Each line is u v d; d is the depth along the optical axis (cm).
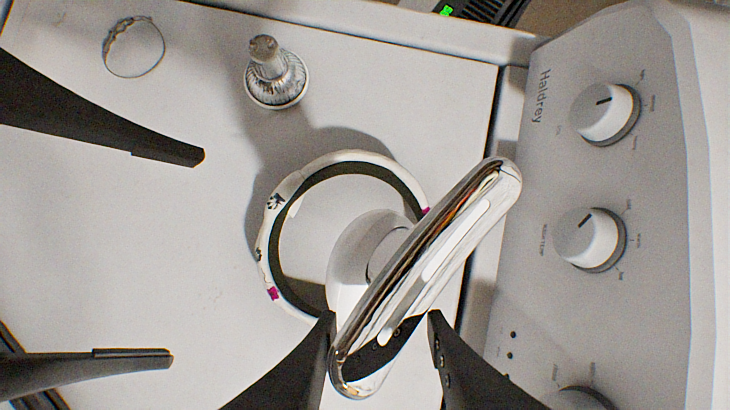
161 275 37.6
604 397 26.0
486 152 41.9
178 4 41.8
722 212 23.9
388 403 36.2
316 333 12.3
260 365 36.5
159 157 13.0
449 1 97.8
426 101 40.7
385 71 41.1
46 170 38.9
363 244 14.7
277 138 39.8
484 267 38.2
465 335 37.3
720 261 23.2
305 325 37.1
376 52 41.4
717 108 25.8
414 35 41.8
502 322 36.0
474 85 41.0
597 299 28.5
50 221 38.2
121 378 36.1
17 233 37.9
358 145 39.8
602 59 33.3
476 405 8.5
